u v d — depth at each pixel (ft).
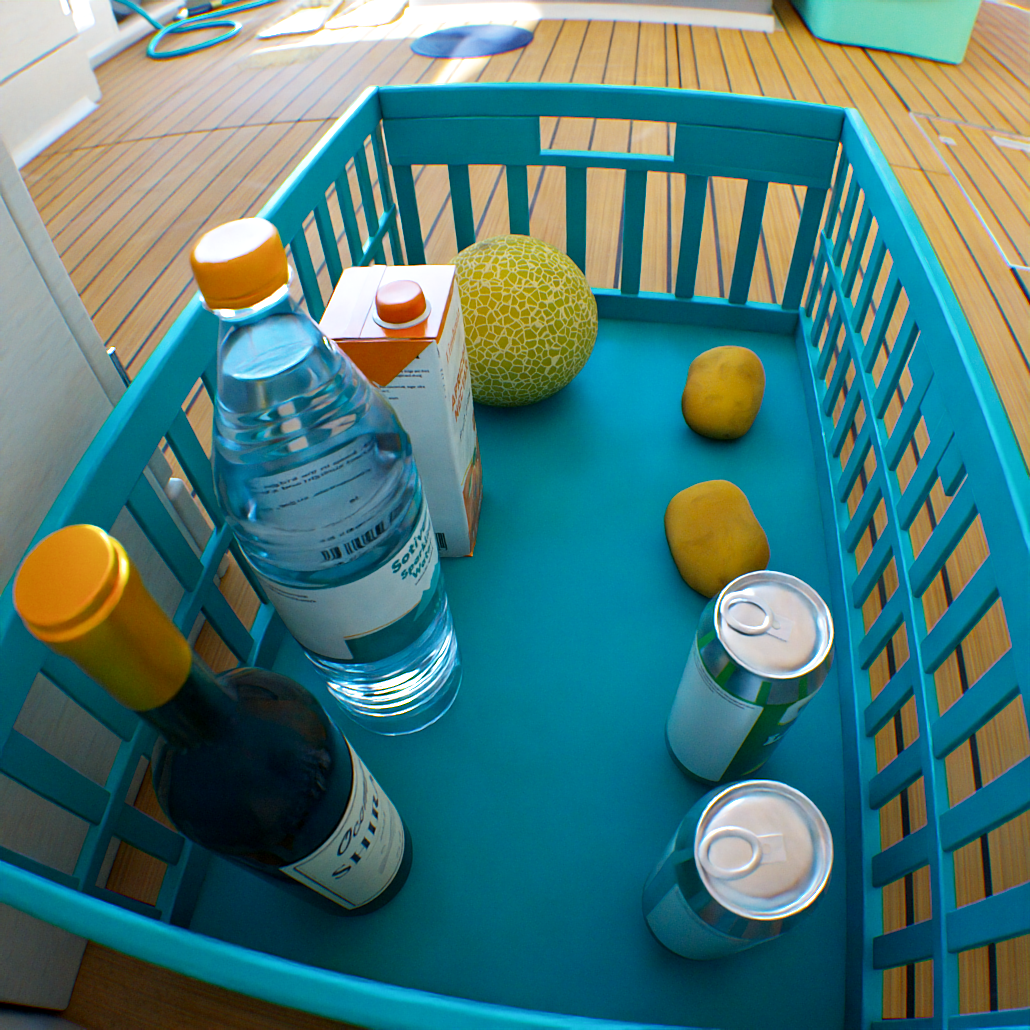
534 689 1.497
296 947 1.188
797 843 0.825
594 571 1.668
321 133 3.456
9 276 0.945
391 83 3.883
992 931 0.707
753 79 3.746
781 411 1.956
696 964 1.141
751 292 2.371
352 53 4.385
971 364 0.959
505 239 1.765
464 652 1.558
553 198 2.825
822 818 0.832
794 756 1.367
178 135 3.706
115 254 2.851
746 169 1.758
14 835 1.025
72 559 0.522
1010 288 2.394
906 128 3.340
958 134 3.351
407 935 1.201
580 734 1.430
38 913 0.562
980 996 1.061
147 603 0.575
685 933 0.929
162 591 1.481
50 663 0.870
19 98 3.739
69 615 0.491
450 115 1.773
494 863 1.280
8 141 3.753
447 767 1.401
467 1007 0.522
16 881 0.578
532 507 1.791
